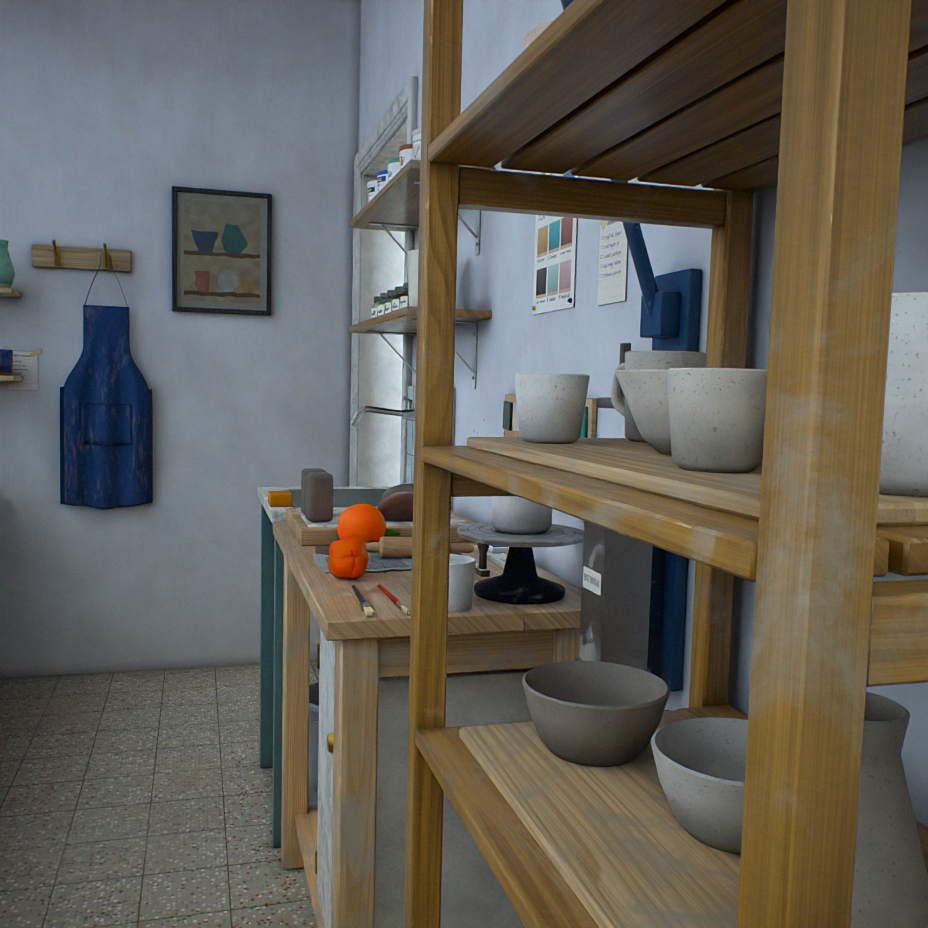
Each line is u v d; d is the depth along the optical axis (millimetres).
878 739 550
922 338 484
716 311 1107
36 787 2704
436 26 970
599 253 1543
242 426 3834
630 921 651
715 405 605
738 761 847
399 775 1529
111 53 3568
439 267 995
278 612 2332
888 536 442
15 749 2973
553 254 1741
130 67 3591
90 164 3584
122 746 3020
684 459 625
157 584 3798
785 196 385
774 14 576
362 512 1878
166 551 3796
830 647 380
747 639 1133
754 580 410
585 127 836
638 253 1249
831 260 363
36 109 3515
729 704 1171
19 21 3472
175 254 3679
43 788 2698
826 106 360
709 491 520
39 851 2341
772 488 394
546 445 866
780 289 388
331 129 3822
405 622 1372
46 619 3693
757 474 614
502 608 1443
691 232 1261
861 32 357
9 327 3558
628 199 1052
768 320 1092
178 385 3749
